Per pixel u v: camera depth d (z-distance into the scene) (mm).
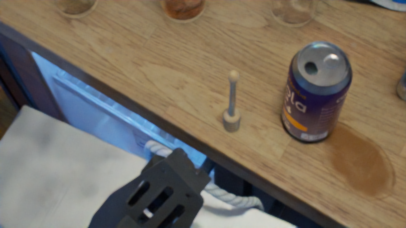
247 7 736
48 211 576
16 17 742
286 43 707
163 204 401
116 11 741
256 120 658
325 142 642
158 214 406
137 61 703
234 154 639
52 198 583
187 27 724
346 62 558
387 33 709
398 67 685
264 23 723
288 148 640
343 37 708
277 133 649
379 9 726
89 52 712
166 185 393
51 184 590
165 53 707
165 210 402
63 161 602
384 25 714
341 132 646
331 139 642
